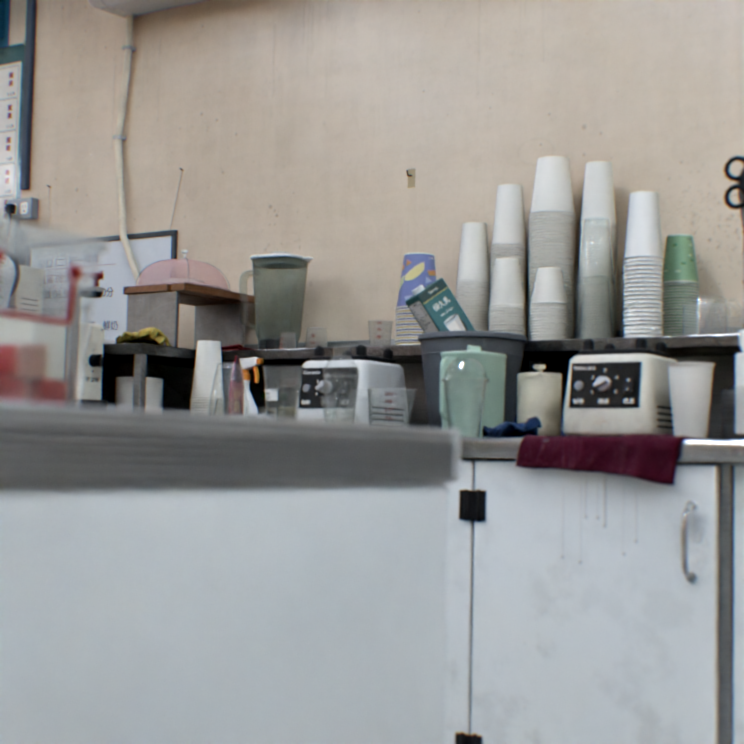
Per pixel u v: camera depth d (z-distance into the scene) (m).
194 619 1.249
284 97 4.028
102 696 1.145
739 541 2.422
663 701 2.452
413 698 1.584
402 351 3.454
